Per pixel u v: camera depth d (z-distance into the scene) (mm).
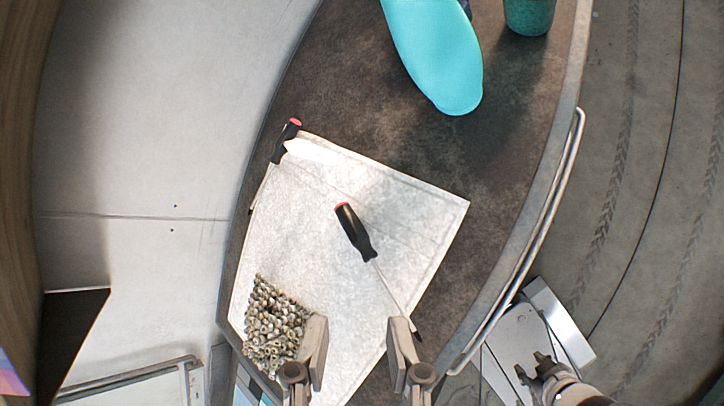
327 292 355
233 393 729
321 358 120
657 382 536
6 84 76
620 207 763
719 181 440
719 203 442
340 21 369
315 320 139
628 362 654
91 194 272
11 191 117
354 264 332
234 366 703
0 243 96
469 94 210
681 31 460
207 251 550
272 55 462
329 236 355
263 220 438
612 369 696
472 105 242
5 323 88
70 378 263
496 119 243
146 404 454
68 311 230
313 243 371
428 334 276
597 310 794
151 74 285
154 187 380
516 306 845
